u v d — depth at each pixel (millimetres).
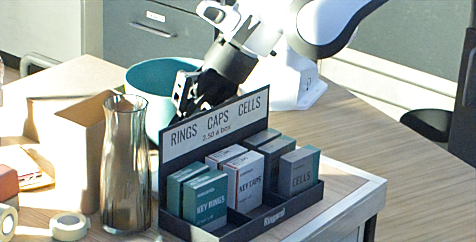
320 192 1746
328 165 1865
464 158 3036
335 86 2591
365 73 3810
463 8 3442
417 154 2325
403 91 3757
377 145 2342
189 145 1621
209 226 1625
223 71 1622
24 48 3873
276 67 2399
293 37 1527
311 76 2509
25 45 3863
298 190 1708
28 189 1685
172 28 3411
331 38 1518
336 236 1750
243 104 1693
